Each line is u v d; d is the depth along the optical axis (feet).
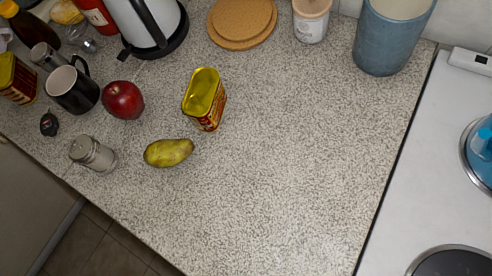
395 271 1.554
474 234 1.555
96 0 2.318
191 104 1.859
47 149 2.257
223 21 2.358
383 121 1.864
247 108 2.082
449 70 1.948
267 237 1.714
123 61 2.306
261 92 2.113
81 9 2.383
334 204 1.719
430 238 1.585
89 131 2.253
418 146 1.789
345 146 1.845
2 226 4.117
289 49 2.219
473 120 1.791
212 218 1.816
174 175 1.978
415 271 1.516
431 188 1.682
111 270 4.734
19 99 2.395
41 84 2.547
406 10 1.858
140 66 2.423
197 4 2.592
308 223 1.703
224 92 2.053
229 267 1.686
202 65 2.310
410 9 1.828
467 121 1.795
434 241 1.576
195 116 1.846
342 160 1.813
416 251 1.573
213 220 1.810
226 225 1.784
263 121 2.018
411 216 1.644
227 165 1.938
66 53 2.646
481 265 1.475
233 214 1.803
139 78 2.374
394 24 1.573
